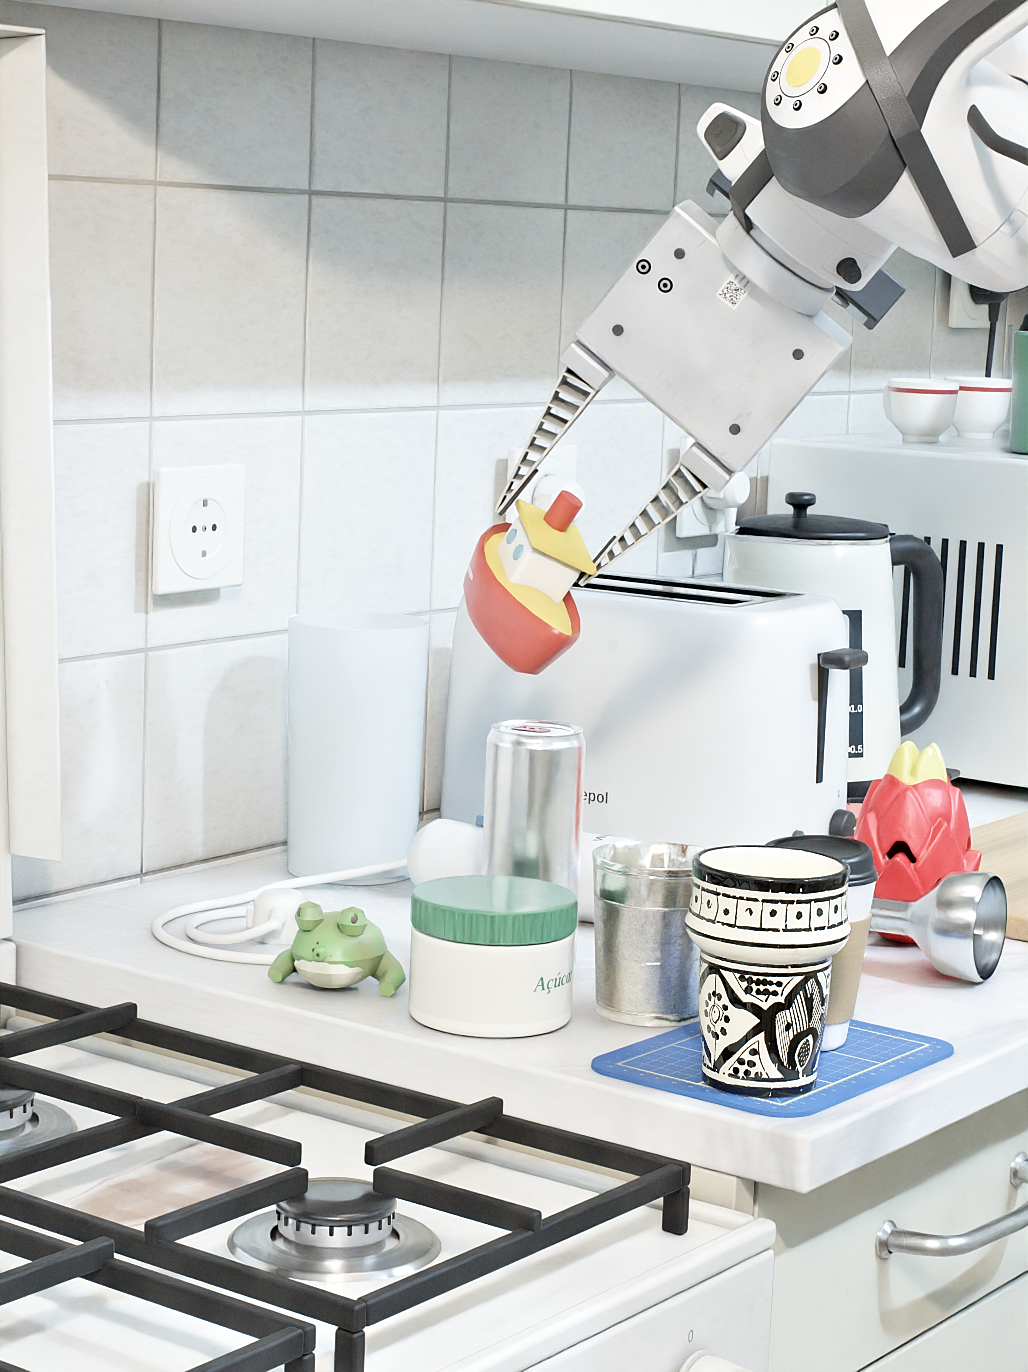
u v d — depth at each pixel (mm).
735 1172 1405
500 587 1543
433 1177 1450
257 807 1960
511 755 1620
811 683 1888
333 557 1993
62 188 1740
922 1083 1475
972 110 1306
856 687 2127
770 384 1497
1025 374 2268
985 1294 1659
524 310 2138
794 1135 1383
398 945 1718
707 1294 1341
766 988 1415
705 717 1858
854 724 2128
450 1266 1225
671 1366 1323
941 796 1751
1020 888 1869
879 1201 1534
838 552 2118
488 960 1516
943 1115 1493
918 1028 1579
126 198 1786
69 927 1730
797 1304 1473
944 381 2403
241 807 1947
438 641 2103
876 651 2138
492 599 1545
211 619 1899
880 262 1467
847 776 2129
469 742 1959
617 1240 1368
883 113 1283
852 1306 1524
